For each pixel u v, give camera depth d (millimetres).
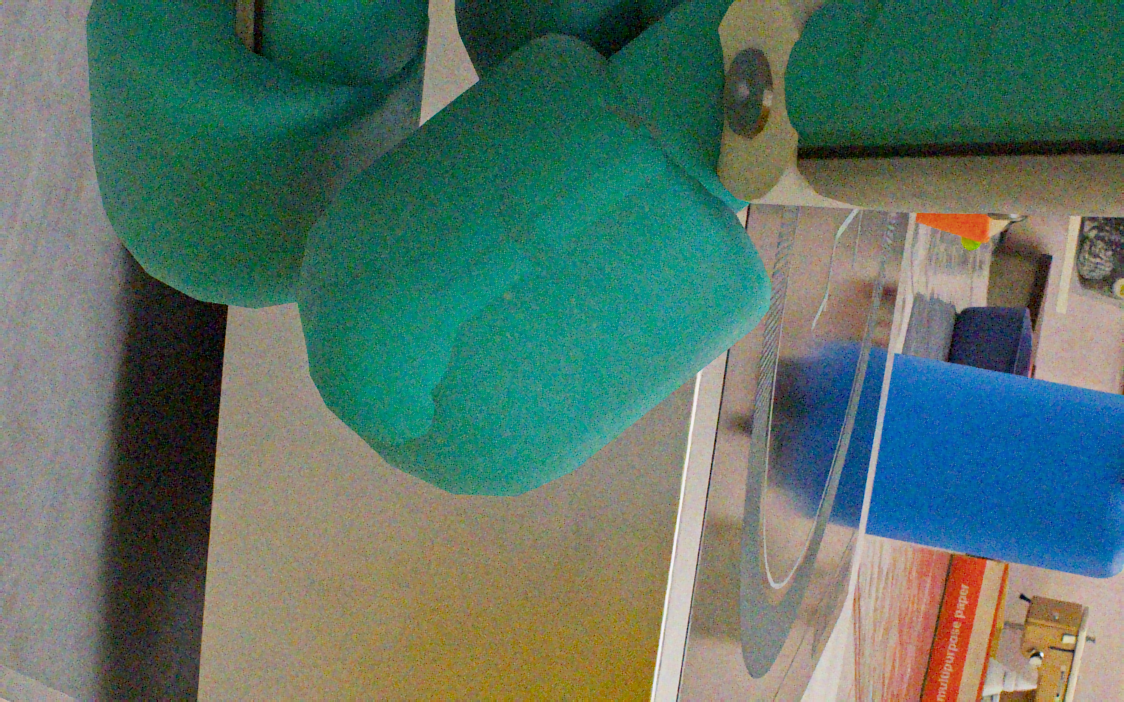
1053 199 124
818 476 592
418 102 174
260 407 421
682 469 405
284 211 171
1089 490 1171
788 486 538
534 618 418
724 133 152
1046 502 1177
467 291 152
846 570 709
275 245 174
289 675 432
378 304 152
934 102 130
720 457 434
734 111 150
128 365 456
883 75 134
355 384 153
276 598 429
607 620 415
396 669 427
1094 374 4863
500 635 421
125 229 178
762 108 147
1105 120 117
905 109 133
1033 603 4899
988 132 126
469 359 152
